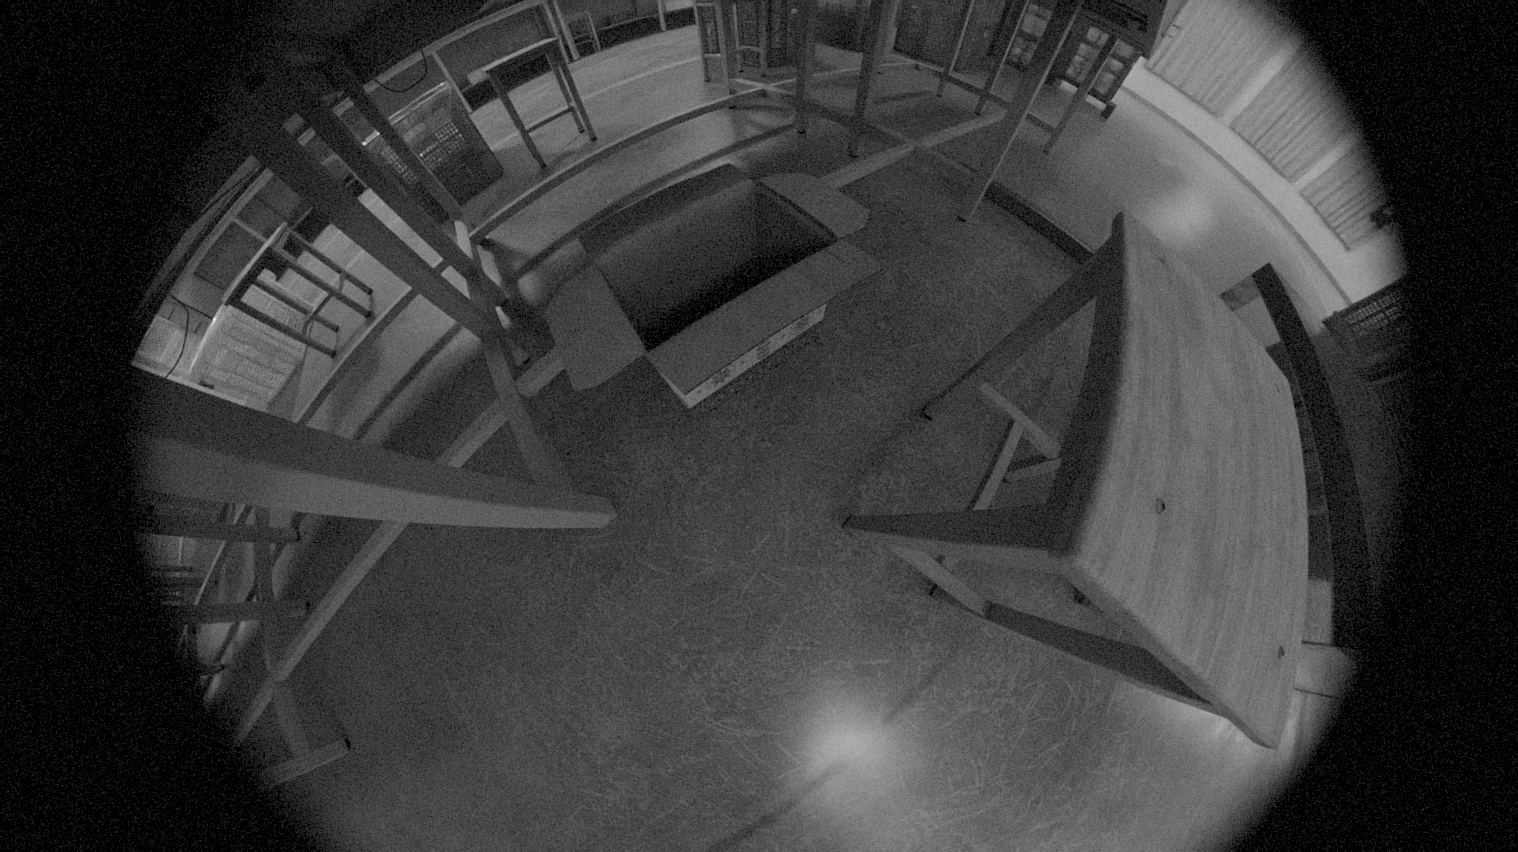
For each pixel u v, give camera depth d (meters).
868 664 0.401
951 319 0.639
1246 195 1.933
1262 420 0.081
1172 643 0.053
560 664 0.392
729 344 0.312
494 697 0.350
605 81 1.491
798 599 0.447
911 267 0.696
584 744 0.334
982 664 0.383
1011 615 0.255
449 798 0.234
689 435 0.552
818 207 0.414
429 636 0.379
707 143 0.952
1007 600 0.422
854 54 1.594
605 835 0.257
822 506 0.503
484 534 0.474
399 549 0.444
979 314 0.645
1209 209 1.179
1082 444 0.110
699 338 0.320
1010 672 0.370
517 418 0.419
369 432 0.554
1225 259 0.892
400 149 0.429
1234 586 0.054
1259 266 0.951
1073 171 1.012
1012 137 0.503
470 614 0.410
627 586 0.453
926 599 0.437
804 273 0.350
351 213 0.195
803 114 0.889
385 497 0.130
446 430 0.557
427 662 0.356
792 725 0.364
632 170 0.902
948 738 0.334
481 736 0.312
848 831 0.273
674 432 0.554
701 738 0.353
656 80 1.373
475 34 1.460
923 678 0.384
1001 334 0.625
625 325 0.341
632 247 0.409
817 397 0.574
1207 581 0.058
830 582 0.456
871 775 0.318
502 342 0.492
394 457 0.147
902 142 0.727
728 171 0.454
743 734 0.358
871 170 0.675
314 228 1.397
